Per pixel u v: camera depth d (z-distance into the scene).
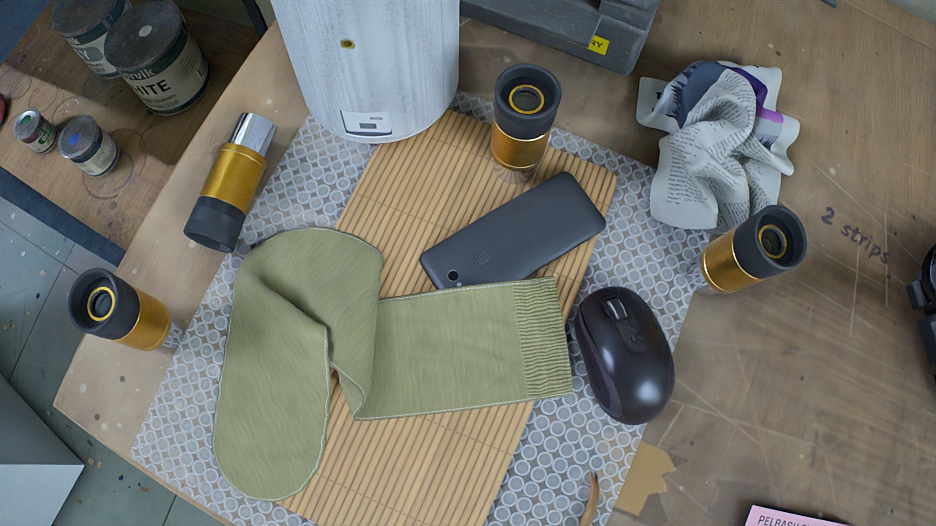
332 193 0.429
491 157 0.431
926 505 0.351
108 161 1.060
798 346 0.392
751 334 0.396
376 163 0.430
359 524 0.356
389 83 0.355
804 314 0.399
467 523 0.356
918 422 0.371
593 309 0.376
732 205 0.410
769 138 0.421
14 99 1.152
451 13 0.343
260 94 0.456
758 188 0.396
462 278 0.394
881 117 0.453
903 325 0.395
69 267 1.252
